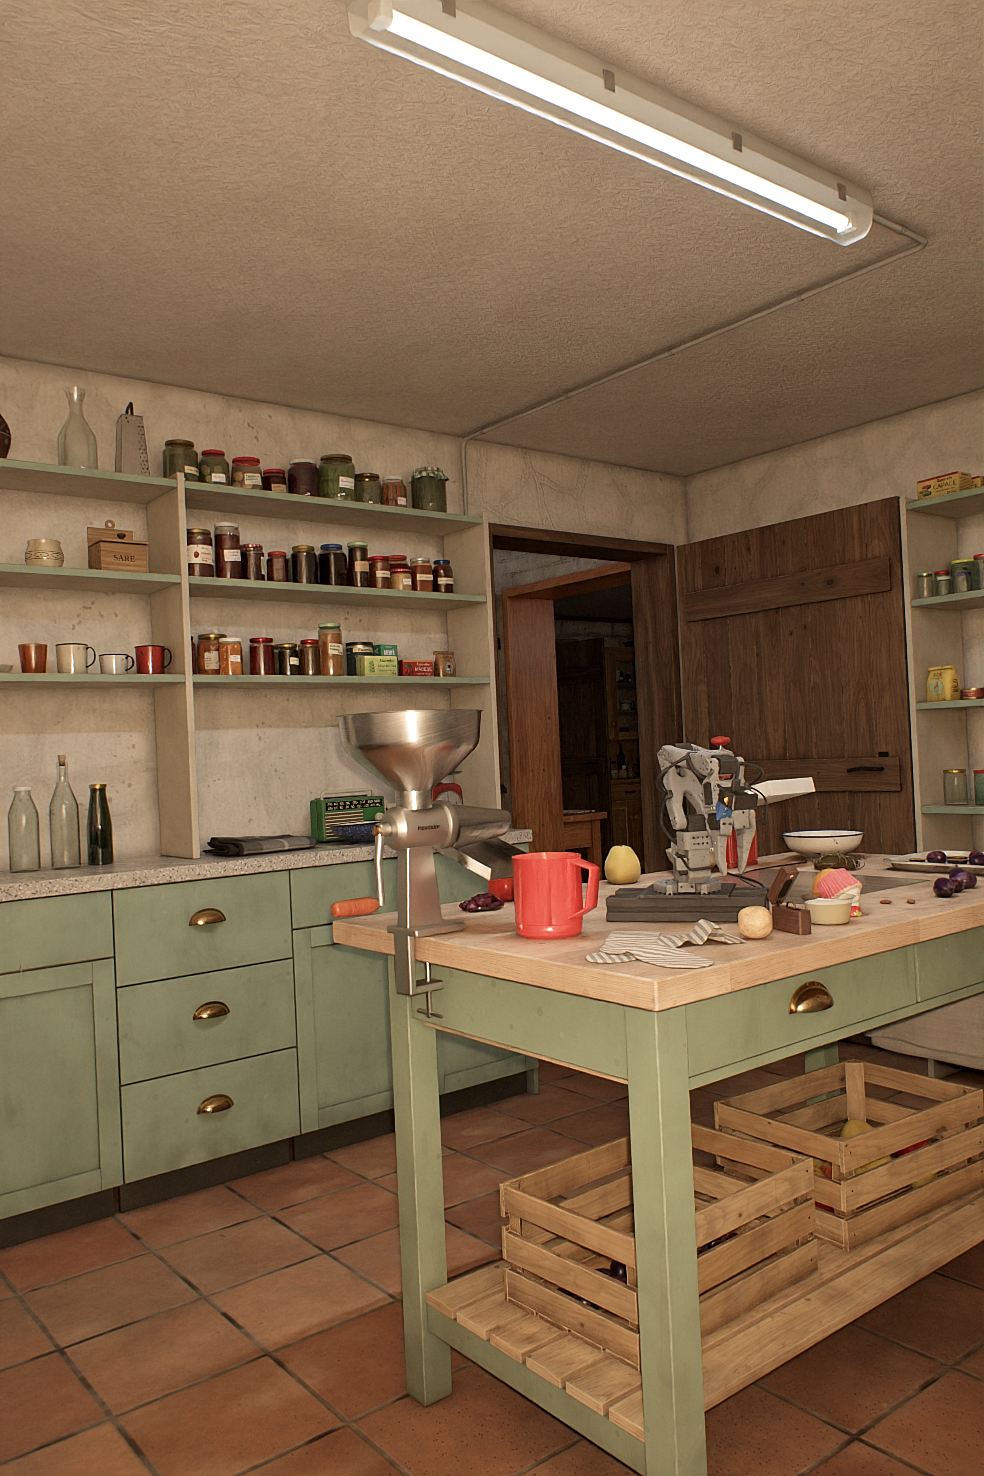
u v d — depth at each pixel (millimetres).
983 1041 2463
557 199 2308
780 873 1663
